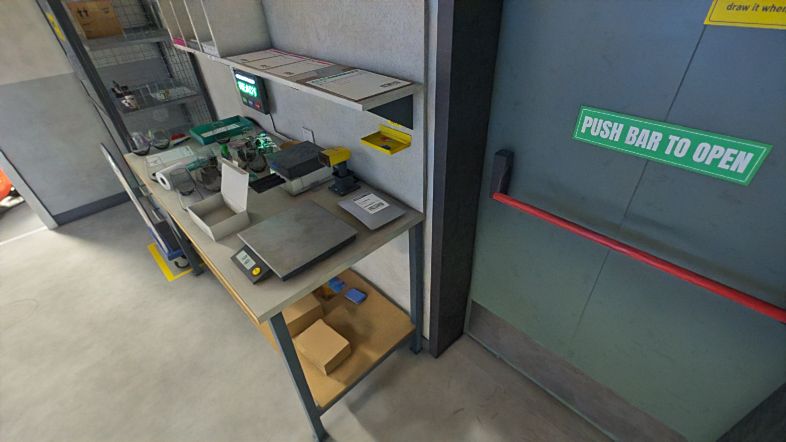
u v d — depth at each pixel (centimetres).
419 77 106.5
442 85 103.4
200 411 168.5
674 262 100.8
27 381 184.8
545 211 113.8
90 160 294.8
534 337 157.2
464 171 126.7
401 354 188.2
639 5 81.4
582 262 122.5
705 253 94.2
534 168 119.7
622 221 106.3
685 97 82.8
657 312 111.1
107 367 189.4
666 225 98.0
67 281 243.8
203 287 233.8
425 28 98.0
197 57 244.8
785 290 85.4
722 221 88.4
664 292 106.7
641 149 94.0
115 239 279.9
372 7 107.6
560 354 150.2
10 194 334.0
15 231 294.5
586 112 99.7
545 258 133.3
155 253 263.9
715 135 81.8
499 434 155.0
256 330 204.5
